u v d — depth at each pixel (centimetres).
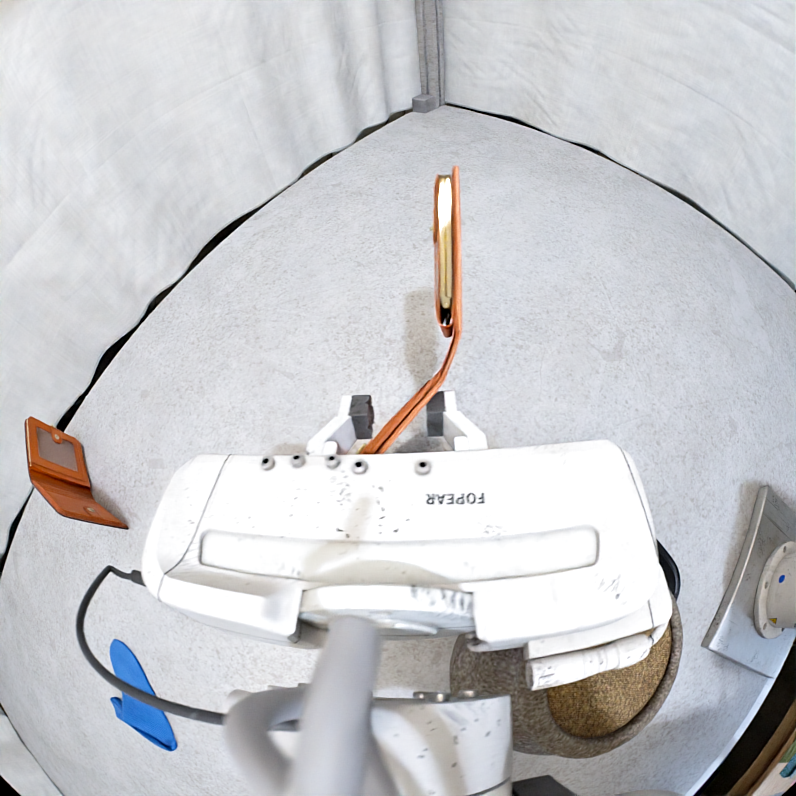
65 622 24.7
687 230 43.3
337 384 36.1
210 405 36.4
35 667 19.6
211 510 11.9
